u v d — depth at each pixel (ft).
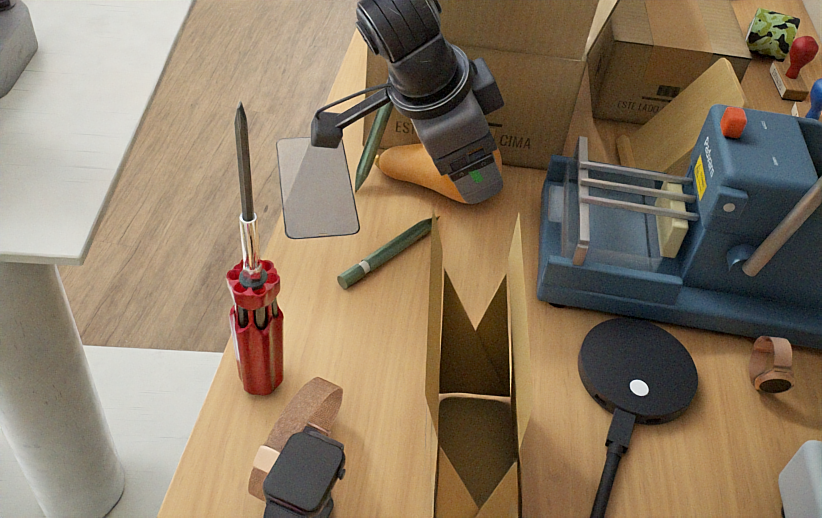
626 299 2.074
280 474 1.471
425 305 2.120
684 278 2.099
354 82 2.869
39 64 2.669
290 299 2.096
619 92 2.737
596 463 1.814
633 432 1.883
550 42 2.260
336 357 1.971
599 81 2.773
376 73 2.396
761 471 1.834
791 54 2.974
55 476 4.012
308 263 2.197
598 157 2.661
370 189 2.446
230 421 1.815
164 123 7.185
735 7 3.559
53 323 3.420
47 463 3.923
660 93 2.720
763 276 2.049
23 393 3.523
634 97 2.743
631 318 2.085
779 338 1.942
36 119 2.452
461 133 2.023
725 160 1.901
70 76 2.633
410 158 2.390
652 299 2.059
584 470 1.798
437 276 1.465
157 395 5.054
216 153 6.935
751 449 1.875
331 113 2.158
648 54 2.626
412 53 1.905
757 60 3.226
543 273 2.079
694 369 1.978
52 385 3.586
